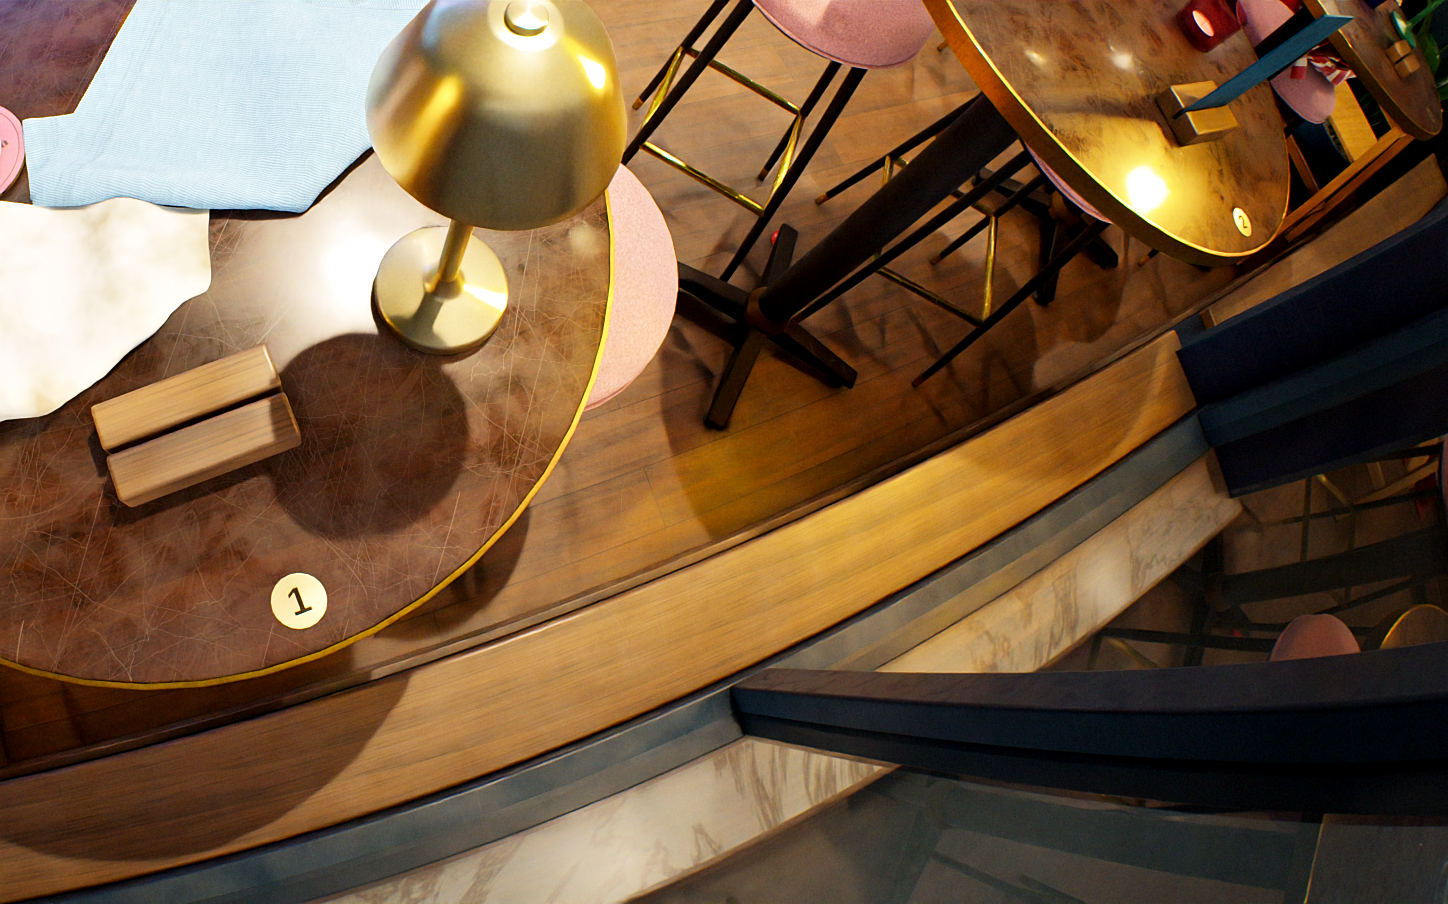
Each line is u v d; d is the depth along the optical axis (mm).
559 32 279
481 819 767
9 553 473
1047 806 322
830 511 905
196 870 760
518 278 531
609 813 648
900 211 1089
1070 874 257
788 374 1619
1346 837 147
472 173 302
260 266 531
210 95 565
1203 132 569
